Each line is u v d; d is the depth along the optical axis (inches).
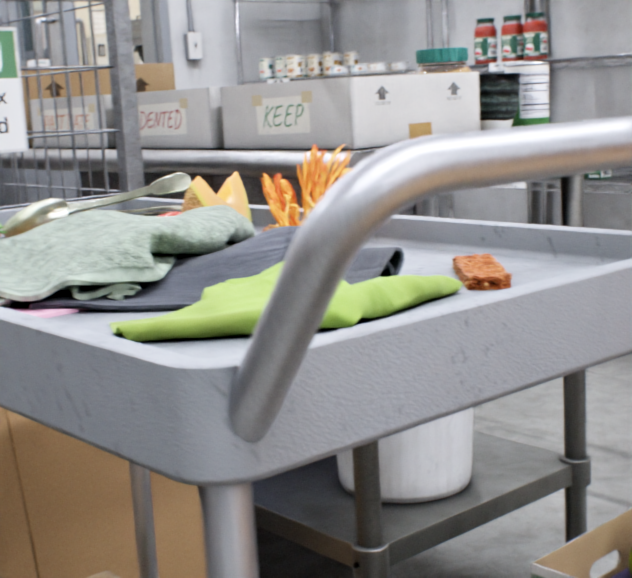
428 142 16.86
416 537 68.29
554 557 65.23
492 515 73.07
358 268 31.65
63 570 64.17
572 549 66.49
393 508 72.15
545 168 18.51
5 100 62.00
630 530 71.02
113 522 66.53
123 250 29.99
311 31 209.76
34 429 63.95
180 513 69.55
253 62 201.50
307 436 20.12
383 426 21.41
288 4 205.42
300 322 17.45
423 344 21.92
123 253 29.95
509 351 23.75
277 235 31.77
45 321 23.63
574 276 25.47
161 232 30.74
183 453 19.35
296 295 17.14
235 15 192.02
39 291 29.66
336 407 20.52
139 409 20.20
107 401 21.12
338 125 59.98
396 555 67.25
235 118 67.08
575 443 78.45
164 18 187.53
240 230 34.12
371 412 21.15
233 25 197.69
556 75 171.22
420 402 22.04
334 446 20.60
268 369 18.14
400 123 61.47
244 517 20.13
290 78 183.23
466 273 30.33
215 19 194.99
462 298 28.64
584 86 167.60
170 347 24.85
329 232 16.47
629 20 159.83
